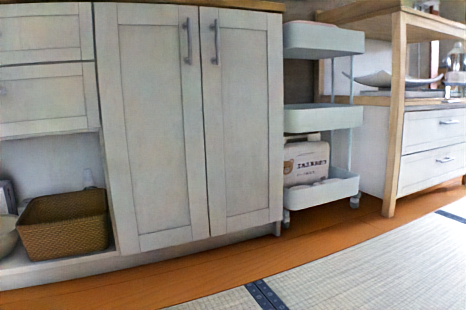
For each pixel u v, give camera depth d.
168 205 0.846
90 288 0.766
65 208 0.967
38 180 1.034
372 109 1.179
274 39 0.889
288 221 1.095
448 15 4.471
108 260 0.842
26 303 0.680
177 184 0.846
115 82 0.722
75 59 0.672
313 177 1.310
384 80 1.243
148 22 0.728
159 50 0.758
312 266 0.860
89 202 1.001
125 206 0.789
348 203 1.328
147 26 0.733
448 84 1.392
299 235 1.057
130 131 0.764
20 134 0.647
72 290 0.752
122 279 0.814
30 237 0.713
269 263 0.888
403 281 0.745
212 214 0.907
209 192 0.889
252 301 0.720
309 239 1.024
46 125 0.670
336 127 1.087
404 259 0.850
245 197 0.951
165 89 0.784
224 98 0.860
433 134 1.196
